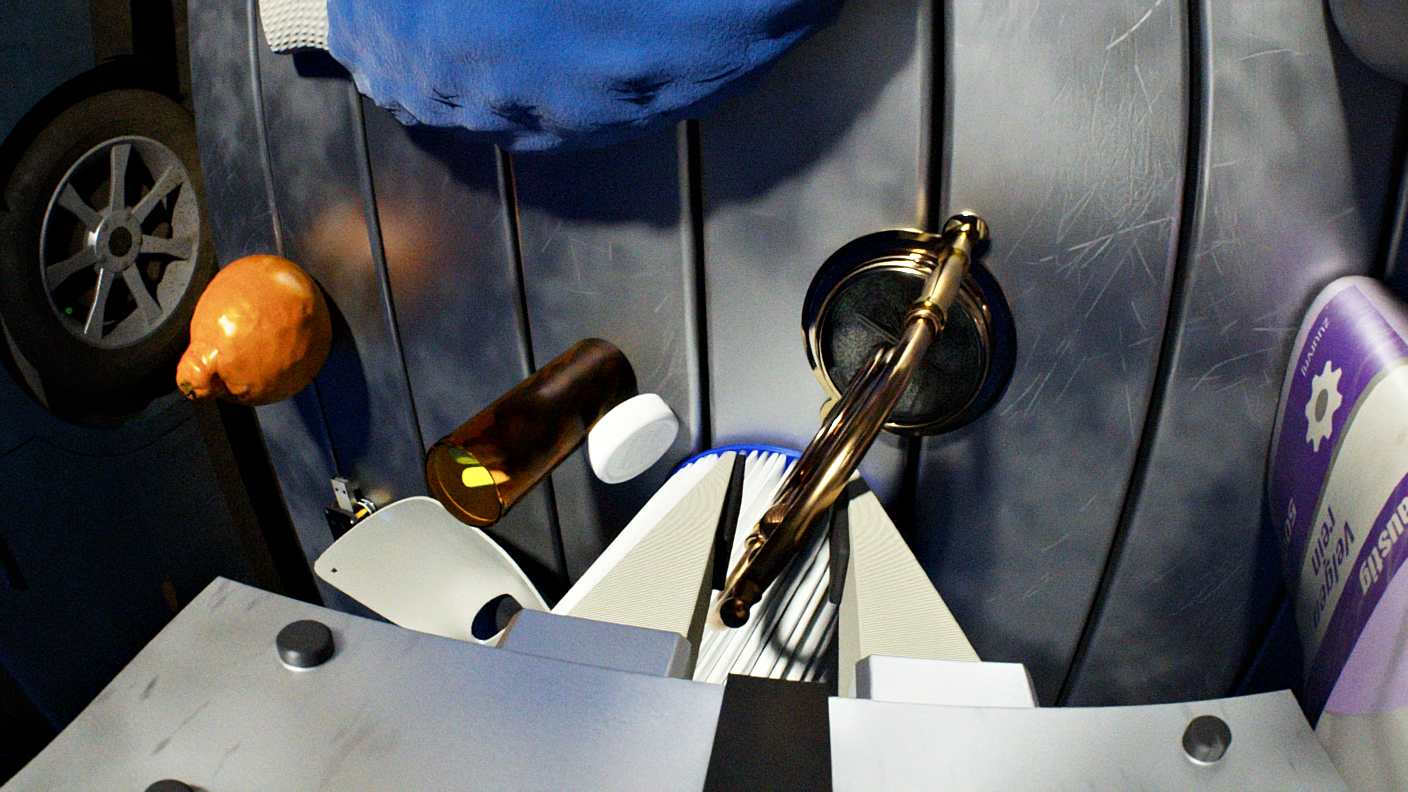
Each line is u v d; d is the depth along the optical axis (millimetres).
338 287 338
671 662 84
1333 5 126
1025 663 267
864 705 68
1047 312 211
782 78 215
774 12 173
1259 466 196
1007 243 208
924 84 199
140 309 1313
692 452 290
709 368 271
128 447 1291
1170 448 210
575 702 66
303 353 316
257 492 1996
